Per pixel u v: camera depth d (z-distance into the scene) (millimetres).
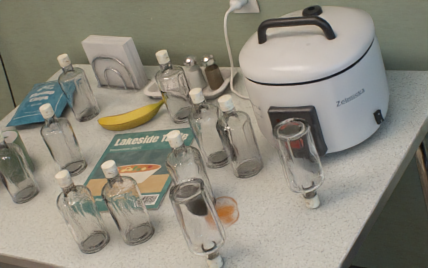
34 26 2375
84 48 2119
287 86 1527
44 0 2287
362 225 1418
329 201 1496
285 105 1550
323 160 1605
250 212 1539
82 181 1808
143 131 1908
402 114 1653
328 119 1542
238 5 1894
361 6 1779
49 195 1801
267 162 1656
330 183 1539
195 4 2016
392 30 1776
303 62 1506
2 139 1752
